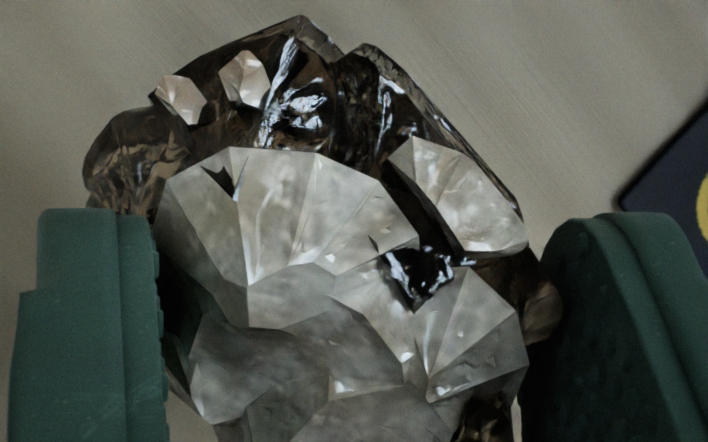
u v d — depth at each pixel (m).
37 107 0.216
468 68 0.240
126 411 0.138
